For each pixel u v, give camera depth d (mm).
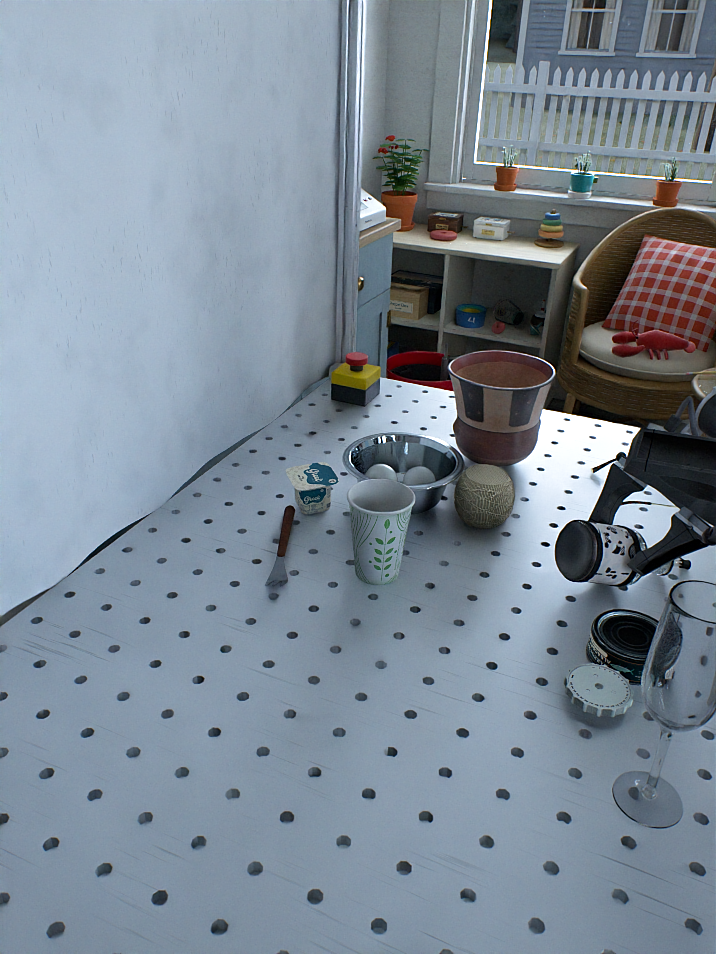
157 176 941
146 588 927
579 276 2679
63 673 802
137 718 753
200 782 691
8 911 588
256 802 675
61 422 885
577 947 577
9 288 774
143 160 910
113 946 568
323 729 747
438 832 655
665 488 534
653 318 2635
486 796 687
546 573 977
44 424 857
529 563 995
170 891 604
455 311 3096
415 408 1402
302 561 984
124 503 1026
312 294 1399
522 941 579
